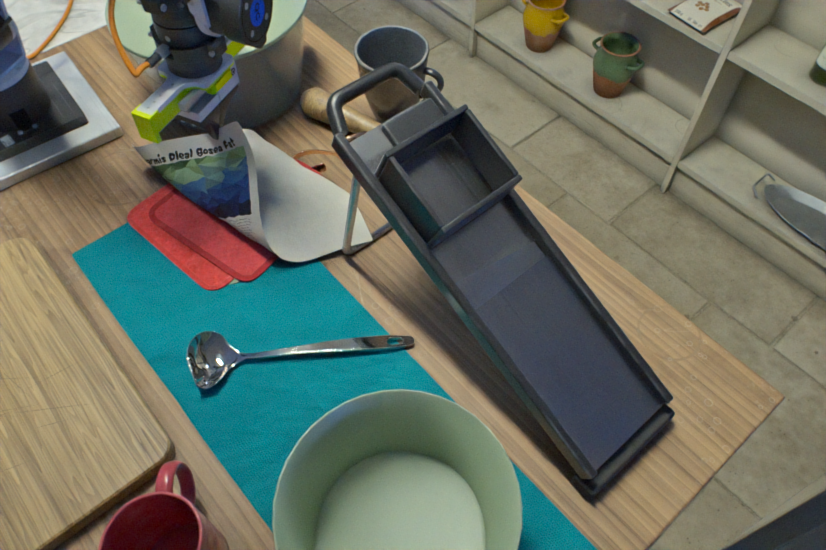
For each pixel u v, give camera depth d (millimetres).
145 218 822
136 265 787
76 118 880
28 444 645
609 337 659
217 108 726
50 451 642
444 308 757
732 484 1563
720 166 1936
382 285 774
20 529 601
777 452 1606
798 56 1619
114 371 689
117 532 543
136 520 562
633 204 2043
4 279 752
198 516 533
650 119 2044
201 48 647
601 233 1976
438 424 609
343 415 586
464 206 655
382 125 653
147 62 629
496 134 2204
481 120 2241
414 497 633
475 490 629
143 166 876
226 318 747
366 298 764
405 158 632
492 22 2310
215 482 646
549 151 2163
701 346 731
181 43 640
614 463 635
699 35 1668
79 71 981
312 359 719
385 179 616
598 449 625
